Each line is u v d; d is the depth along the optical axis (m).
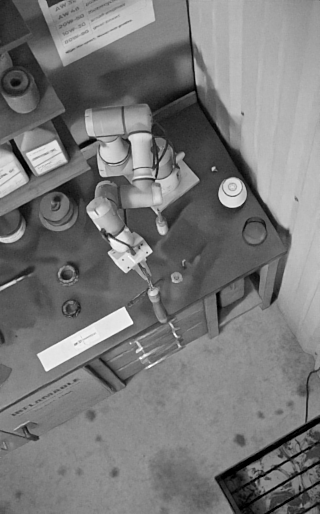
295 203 2.358
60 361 2.477
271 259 2.558
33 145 2.032
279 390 3.338
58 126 2.228
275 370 3.358
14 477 3.255
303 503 2.491
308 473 2.513
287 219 2.531
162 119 2.664
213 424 3.305
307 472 2.513
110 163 2.372
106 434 3.296
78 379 2.680
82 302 2.522
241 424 3.305
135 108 2.190
